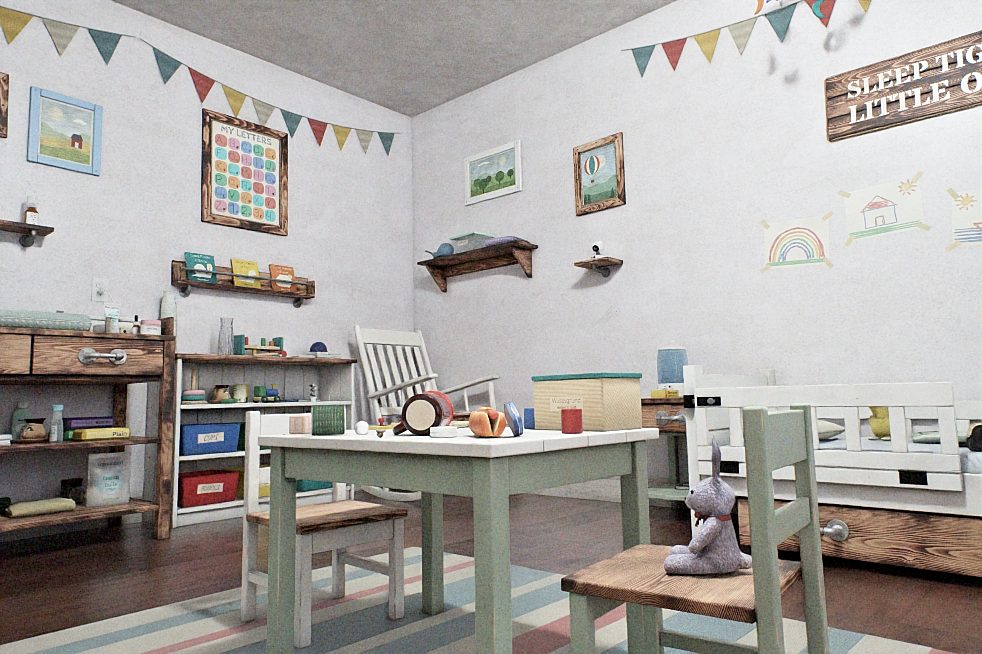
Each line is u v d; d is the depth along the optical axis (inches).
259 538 112.43
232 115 154.00
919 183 109.59
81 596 81.14
